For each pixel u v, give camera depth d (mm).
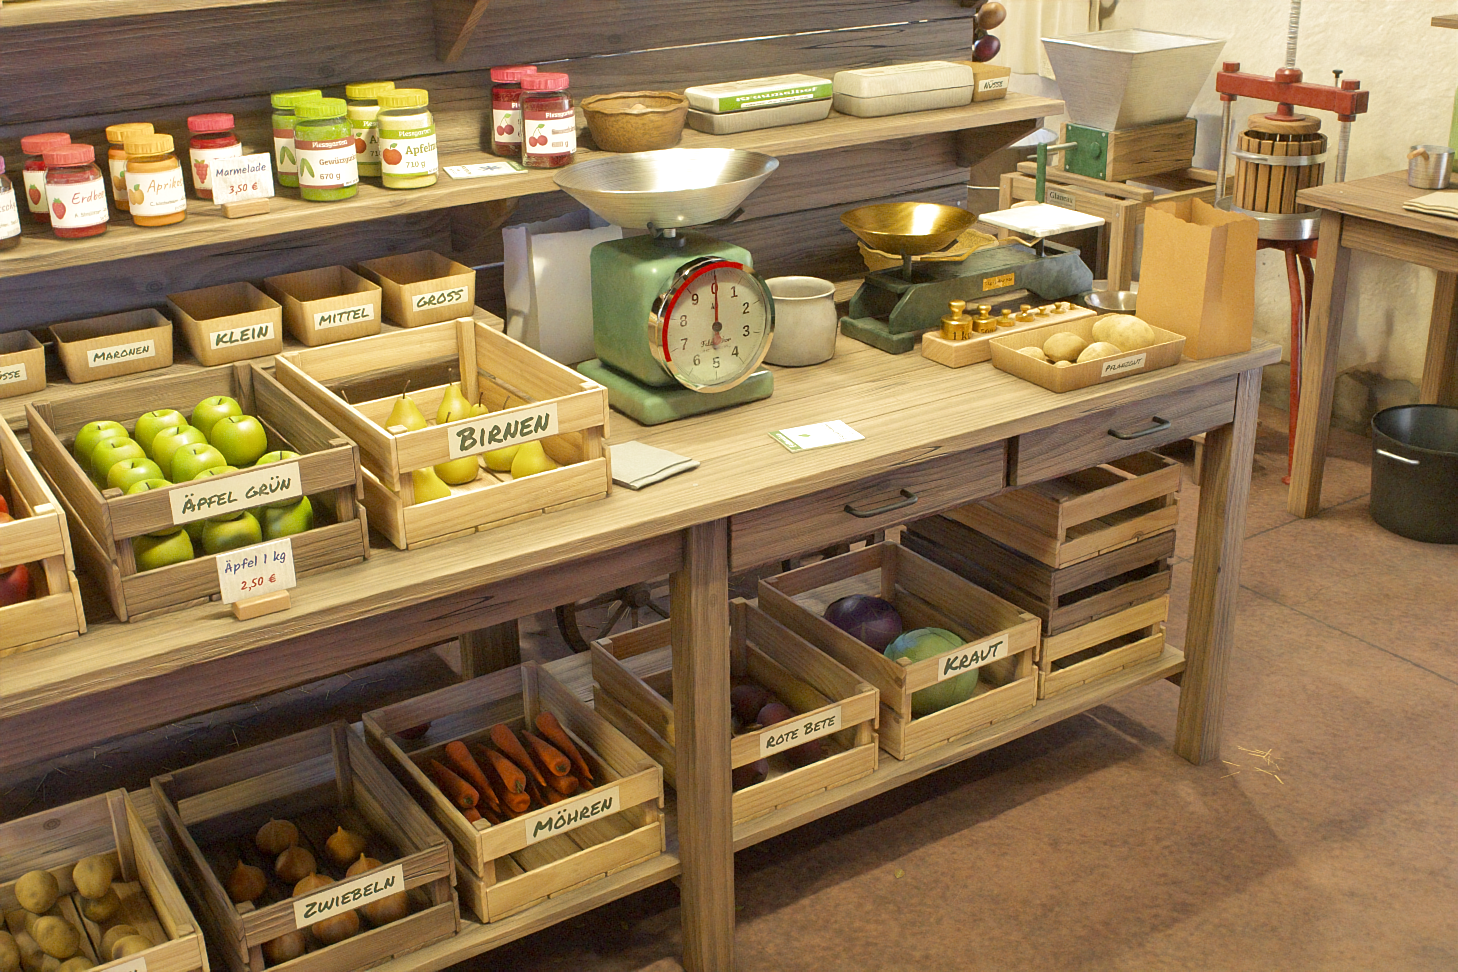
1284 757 3011
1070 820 2842
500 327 2483
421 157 2364
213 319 2270
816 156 3020
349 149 2308
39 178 2202
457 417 2329
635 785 2364
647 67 2771
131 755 3095
